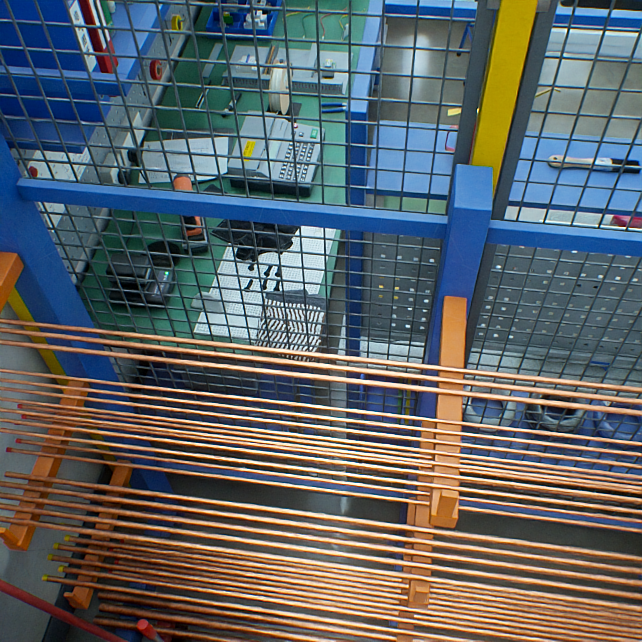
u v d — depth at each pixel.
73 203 1.353
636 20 1.502
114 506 2.036
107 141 2.193
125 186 1.450
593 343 1.846
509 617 2.250
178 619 2.263
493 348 1.891
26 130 1.613
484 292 1.539
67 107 1.603
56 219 1.927
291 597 2.300
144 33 1.473
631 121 3.826
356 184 1.489
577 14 1.513
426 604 1.428
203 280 2.191
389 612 2.267
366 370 1.202
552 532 2.547
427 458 1.602
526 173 1.524
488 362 2.020
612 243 1.234
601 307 1.729
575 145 1.572
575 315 1.767
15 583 2.023
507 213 3.455
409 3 1.551
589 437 1.124
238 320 2.096
